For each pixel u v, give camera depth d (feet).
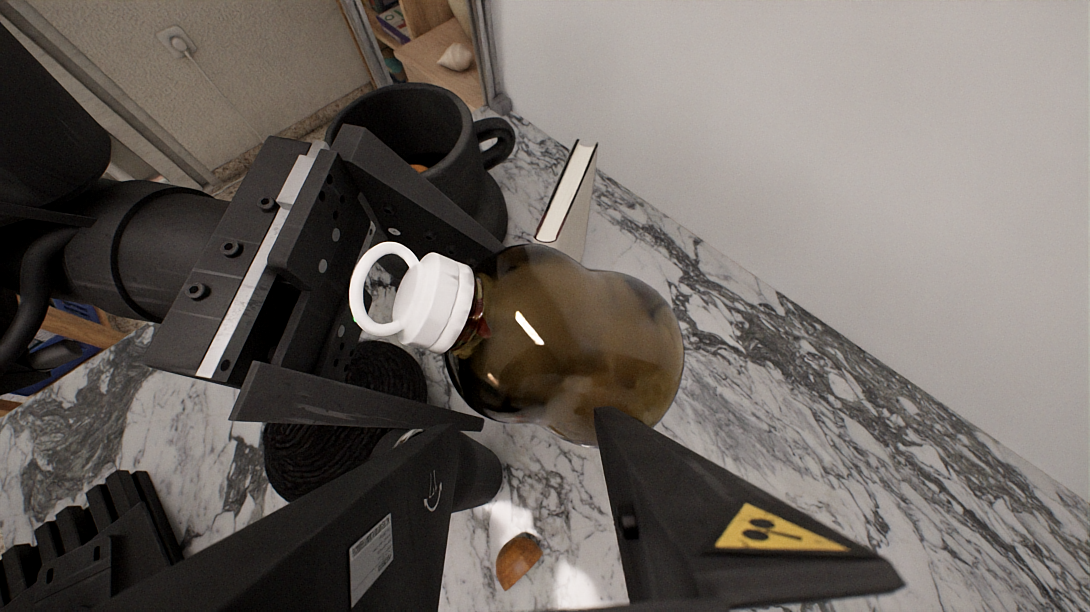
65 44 3.873
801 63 1.201
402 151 1.805
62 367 3.809
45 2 3.612
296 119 5.788
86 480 1.645
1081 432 1.297
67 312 3.801
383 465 0.292
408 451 0.327
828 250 1.542
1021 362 1.292
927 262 1.305
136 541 1.396
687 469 0.211
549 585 1.403
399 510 0.275
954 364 1.466
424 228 0.621
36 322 0.453
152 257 0.451
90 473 1.657
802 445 1.568
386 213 0.580
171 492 1.607
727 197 1.736
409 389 1.405
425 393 1.493
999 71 0.920
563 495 1.530
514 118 2.518
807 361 1.718
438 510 0.353
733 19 1.260
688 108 1.590
